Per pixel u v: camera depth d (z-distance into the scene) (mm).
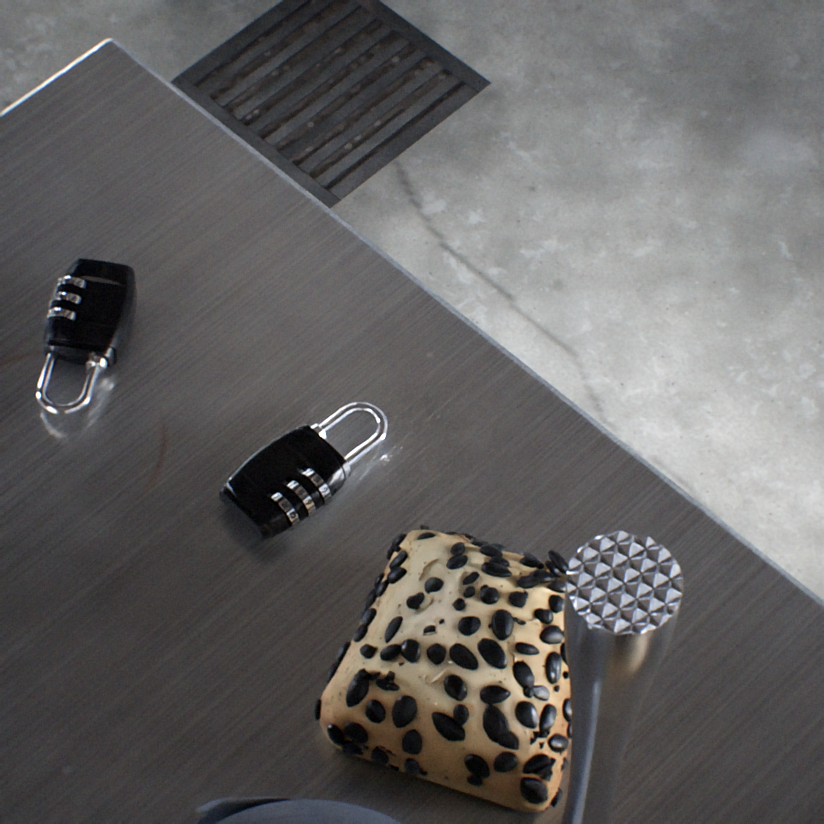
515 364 880
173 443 861
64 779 789
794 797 786
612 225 2000
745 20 2127
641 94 2079
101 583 829
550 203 2013
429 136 2053
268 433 863
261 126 2059
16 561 834
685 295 1960
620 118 2064
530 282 1967
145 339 886
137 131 941
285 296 897
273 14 2130
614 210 2009
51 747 795
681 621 822
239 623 821
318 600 826
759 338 1937
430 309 894
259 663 812
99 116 945
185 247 910
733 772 791
